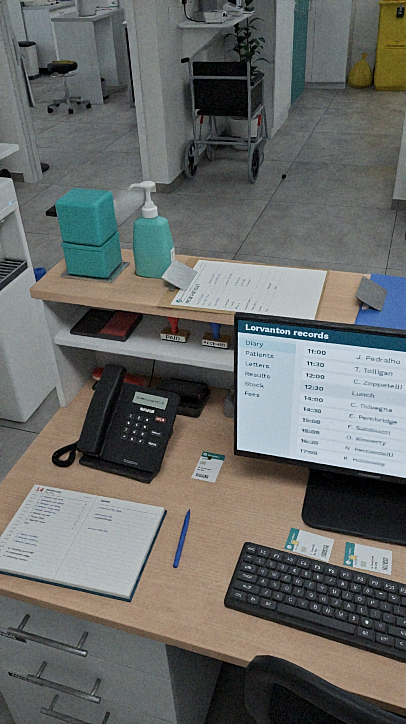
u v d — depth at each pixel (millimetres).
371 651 997
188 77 4853
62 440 1450
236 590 1080
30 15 8581
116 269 1401
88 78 7270
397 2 6665
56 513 1249
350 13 6931
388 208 4381
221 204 4597
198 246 4018
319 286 1296
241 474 1333
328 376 1082
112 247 1365
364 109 6613
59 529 1216
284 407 1145
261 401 1153
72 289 1345
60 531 1211
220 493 1292
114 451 1359
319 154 5449
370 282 1261
